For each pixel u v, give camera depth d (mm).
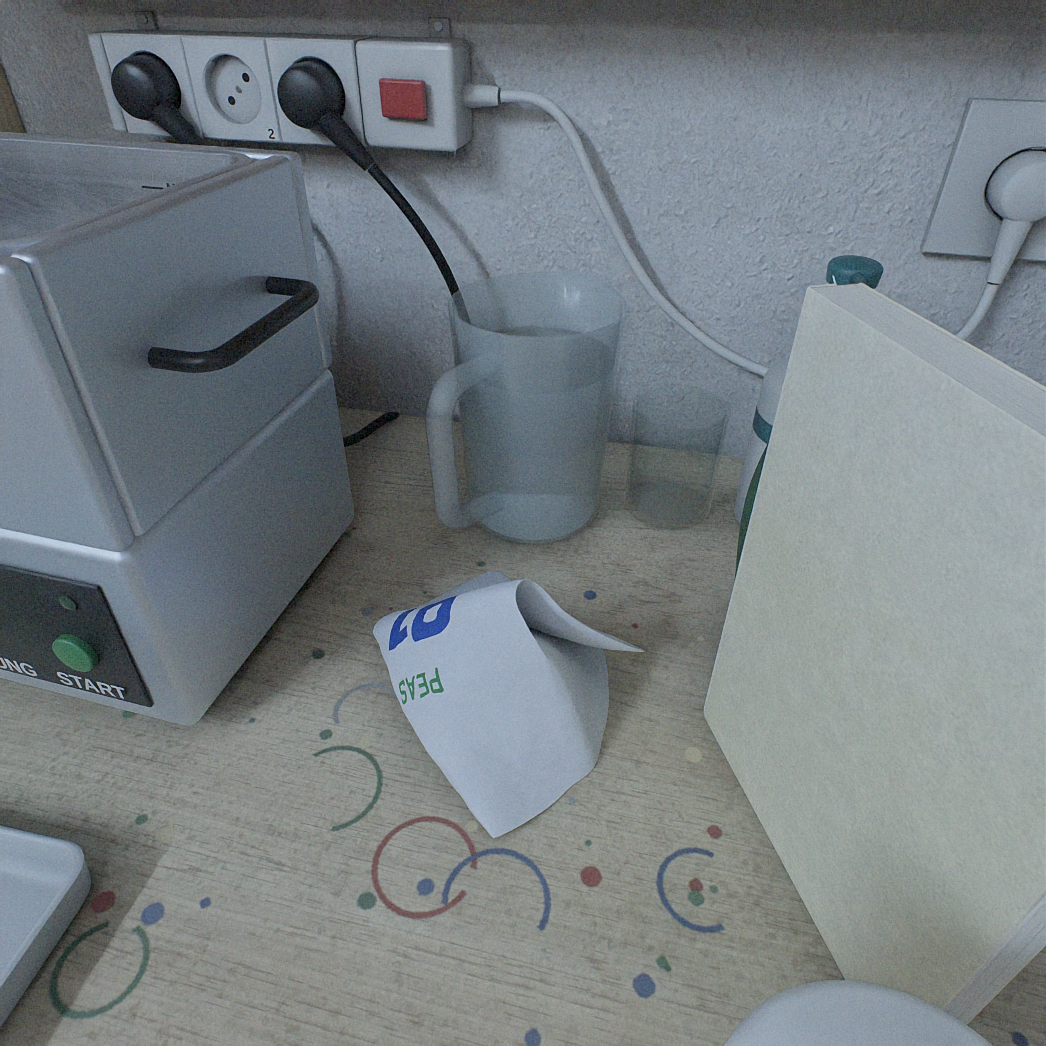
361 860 299
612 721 355
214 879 292
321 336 383
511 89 472
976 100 412
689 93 450
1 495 269
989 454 172
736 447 583
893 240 471
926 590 198
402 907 284
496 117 484
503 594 299
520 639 298
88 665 311
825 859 266
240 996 259
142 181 351
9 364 228
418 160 511
